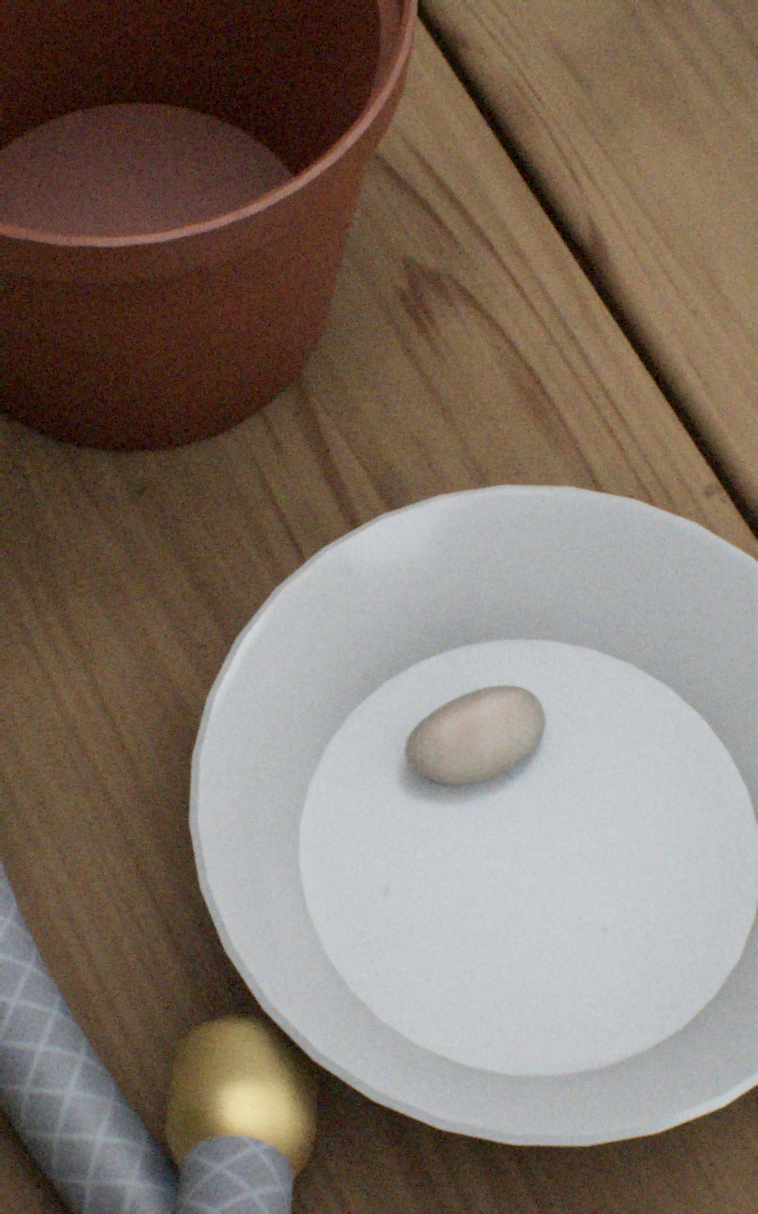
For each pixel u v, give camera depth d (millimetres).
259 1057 394
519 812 436
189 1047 400
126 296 406
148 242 386
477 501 433
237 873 411
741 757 439
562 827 435
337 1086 419
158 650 451
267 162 485
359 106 438
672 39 509
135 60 481
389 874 430
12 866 433
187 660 450
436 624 444
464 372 476
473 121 500
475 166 496
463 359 477
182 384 441
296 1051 399
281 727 429
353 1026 409
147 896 432
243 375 449
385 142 497
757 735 436
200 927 430
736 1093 391
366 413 472
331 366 476
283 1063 395
